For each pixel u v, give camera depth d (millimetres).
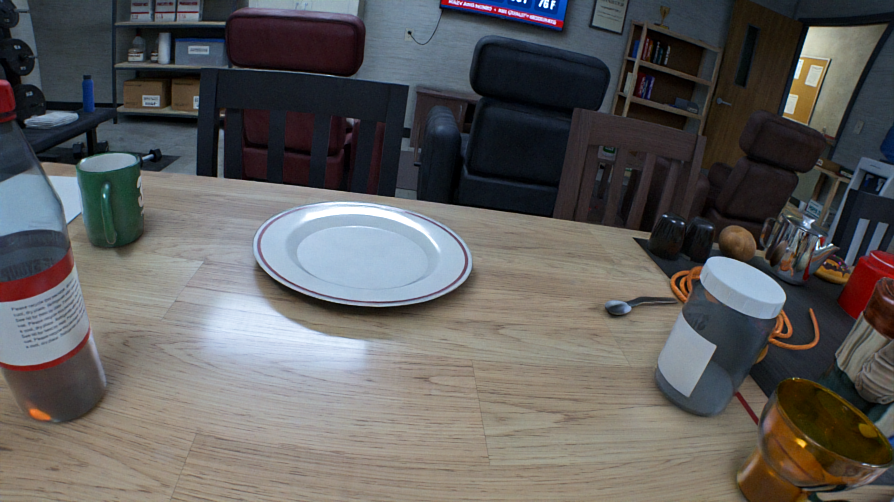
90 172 426
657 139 1077
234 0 3236
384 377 381
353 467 294
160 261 473
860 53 4199
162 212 578
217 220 584
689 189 1129
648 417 375
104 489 226
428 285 492
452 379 392
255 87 825
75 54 3642
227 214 605
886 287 360
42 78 3702
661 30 3645
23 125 2405
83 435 255
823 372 429
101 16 3515
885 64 2913
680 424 369
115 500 222
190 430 289
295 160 2004
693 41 3686
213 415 307
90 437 256
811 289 699
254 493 258
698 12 3826
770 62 3866
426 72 4049
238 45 1664
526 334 468
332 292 449
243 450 286
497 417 358
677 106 4046
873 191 2770
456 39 3926
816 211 3274
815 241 658
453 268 533
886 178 2677
